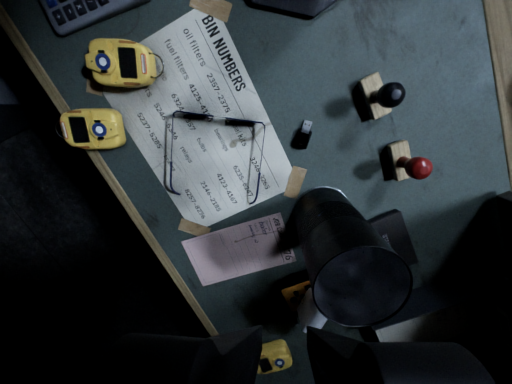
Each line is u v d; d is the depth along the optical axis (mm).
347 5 351
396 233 445
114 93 391
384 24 358
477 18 354
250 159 421
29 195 1464
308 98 390
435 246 471
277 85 385
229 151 418
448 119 398
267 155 419
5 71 1010
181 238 471
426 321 489
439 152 415
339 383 70
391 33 361
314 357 100
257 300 515
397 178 412
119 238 1548
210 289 508
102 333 1796
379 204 445
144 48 341
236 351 78
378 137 408
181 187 439
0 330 1799
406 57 371
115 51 341
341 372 69
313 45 367
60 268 1624
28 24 363
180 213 455
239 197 443
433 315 484
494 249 471
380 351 51
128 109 398
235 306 521
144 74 349
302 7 345
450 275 491
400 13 353
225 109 396
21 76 1071
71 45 371
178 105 395
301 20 357
